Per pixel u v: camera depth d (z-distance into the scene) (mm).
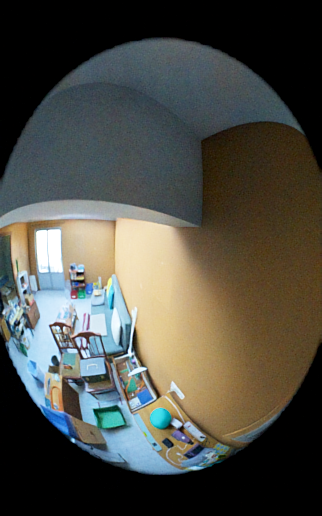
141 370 803
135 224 1133
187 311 448
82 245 2686
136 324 1243
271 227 145
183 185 290
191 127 255
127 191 192
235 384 157
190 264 439
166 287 602
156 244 701
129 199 199
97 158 130
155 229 712
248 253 220
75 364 548
